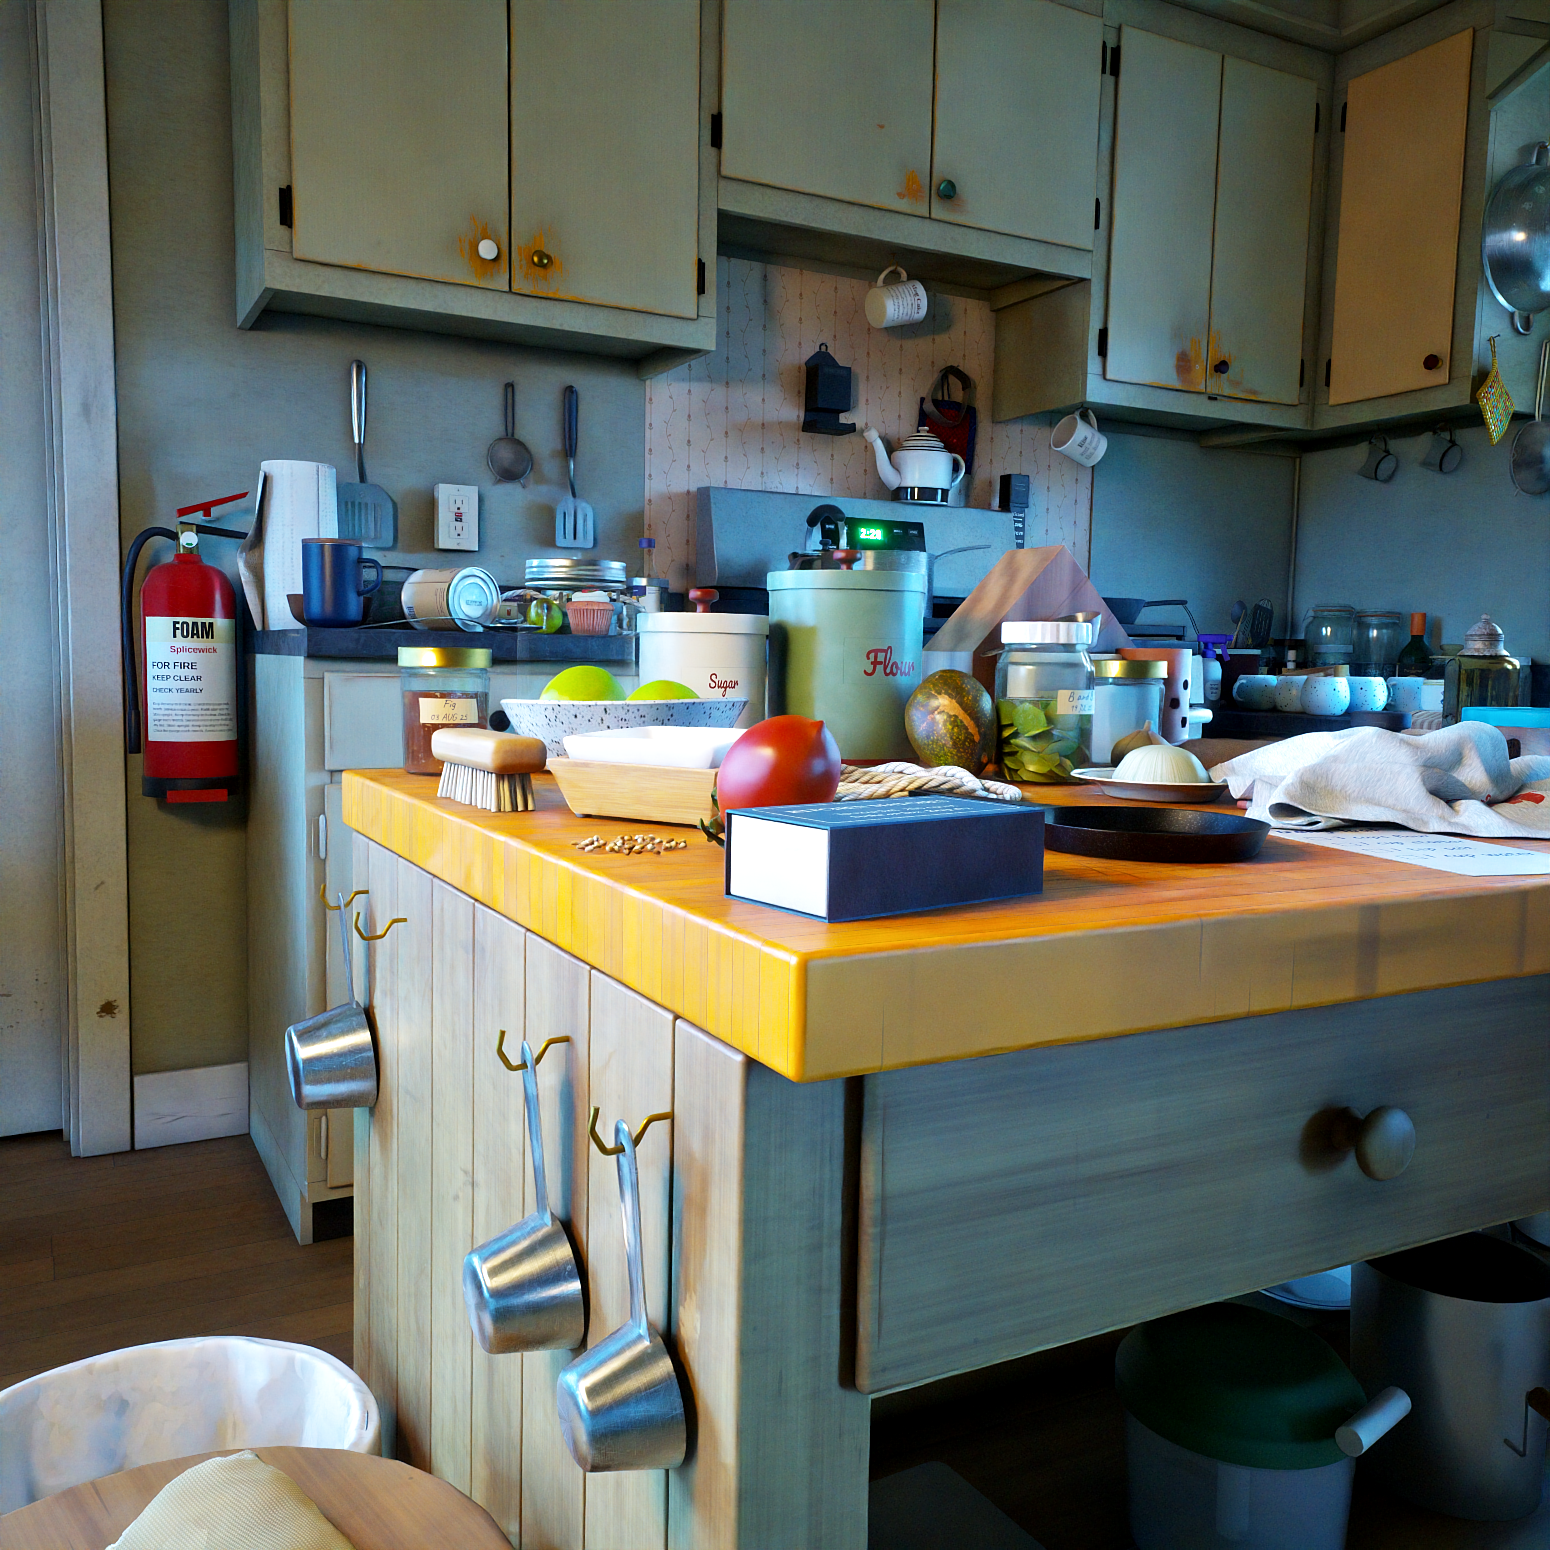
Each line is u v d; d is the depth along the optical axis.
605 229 2.325
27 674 2.370
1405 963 0.598
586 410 2.676
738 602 2.751
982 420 3.125
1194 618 3.481
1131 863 0.671
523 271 2.264
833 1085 0.509
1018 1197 0.544
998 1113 0.536
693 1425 0.533
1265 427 3.259
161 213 2.301
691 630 1.131
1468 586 3.194
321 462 2.451
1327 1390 0.751
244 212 2.245
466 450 2.571
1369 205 3.033
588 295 2.320
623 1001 0.588
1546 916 0.643
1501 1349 0.819
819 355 2.908
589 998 0.627
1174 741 1.320
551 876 0.666
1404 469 3.334
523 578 2.643
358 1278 1.096
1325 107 3.113
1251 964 0.553
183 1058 2.422
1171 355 2.947
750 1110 0.493
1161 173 2.892
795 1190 0.505
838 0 2.500
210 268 2.342
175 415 2.334
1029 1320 0.552
